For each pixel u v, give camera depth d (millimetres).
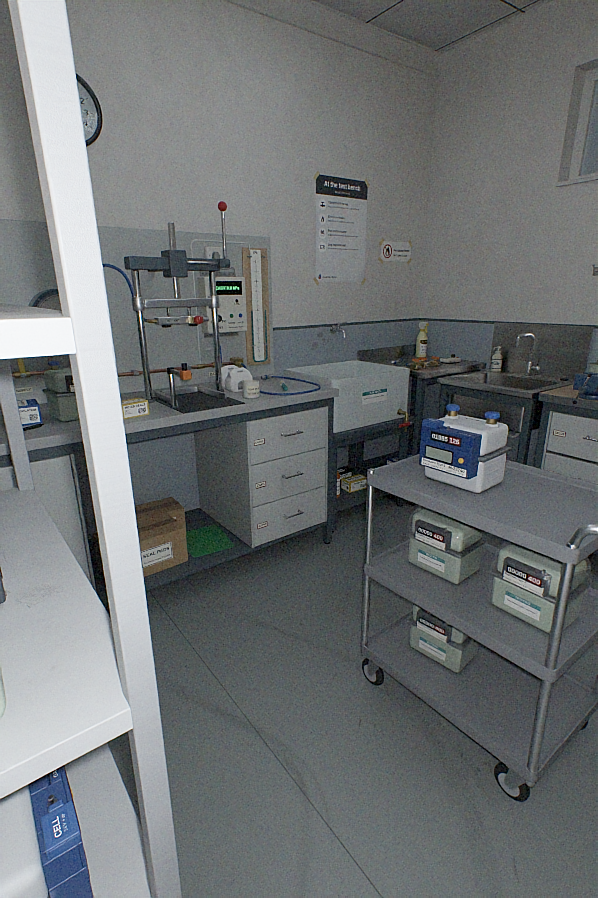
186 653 1960
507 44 2824
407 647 1762
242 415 2220
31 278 2087
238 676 1840
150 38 2187
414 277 3538
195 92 2350
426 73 3129
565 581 1109
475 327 3322
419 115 3190
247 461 2305
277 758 1521
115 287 2292
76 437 1780
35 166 2054
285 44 2552
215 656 1942
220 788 1434
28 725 520
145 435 1970
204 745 1568
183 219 2462
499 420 2761
